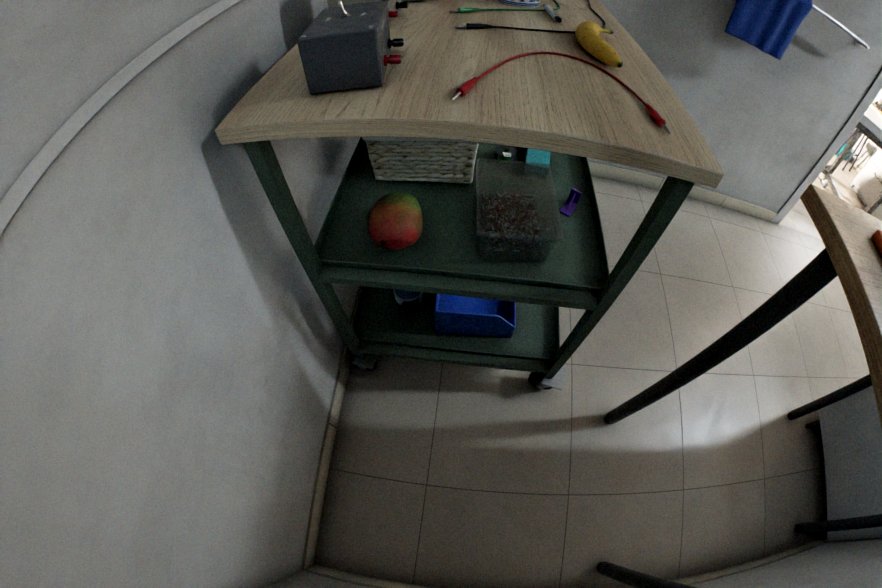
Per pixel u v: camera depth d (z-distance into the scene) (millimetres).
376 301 1020
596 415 1013
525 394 1051
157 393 329
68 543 167
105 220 236
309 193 698
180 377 373
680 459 927
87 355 228
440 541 852
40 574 124
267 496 599
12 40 85
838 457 709
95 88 181
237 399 509
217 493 439
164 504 320
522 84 361
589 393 1047
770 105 928
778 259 1318
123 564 228
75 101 165
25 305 157
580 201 747
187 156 336
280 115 338
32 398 161
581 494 902
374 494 914
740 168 1248
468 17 492
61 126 160
